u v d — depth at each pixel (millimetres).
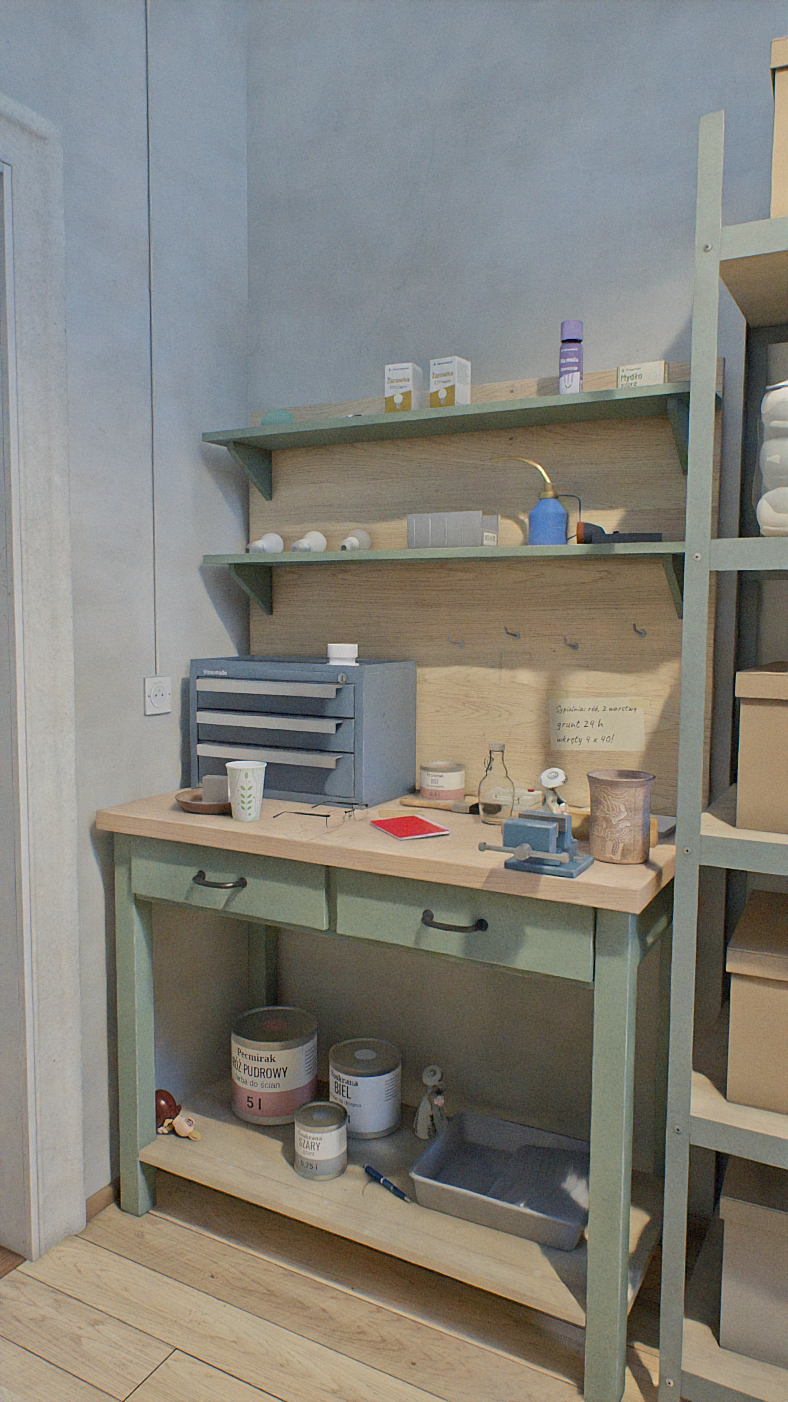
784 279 1546
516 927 1566
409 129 2151
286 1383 1613
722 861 1432
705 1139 1474
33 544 1833
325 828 1827
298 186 2300
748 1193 1544
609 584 1967
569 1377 1629
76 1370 1637
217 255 2286
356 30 2197
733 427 1866
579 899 1490
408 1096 2333
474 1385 1611
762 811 1470
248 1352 1680
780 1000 1476
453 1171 1962
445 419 1949
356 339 2254
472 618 2120
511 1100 2200
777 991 1477
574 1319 1577
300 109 2283
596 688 1996
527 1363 1659
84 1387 1602
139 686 2123
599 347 1981
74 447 1930
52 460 1855
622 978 1496
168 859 1922
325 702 2018
